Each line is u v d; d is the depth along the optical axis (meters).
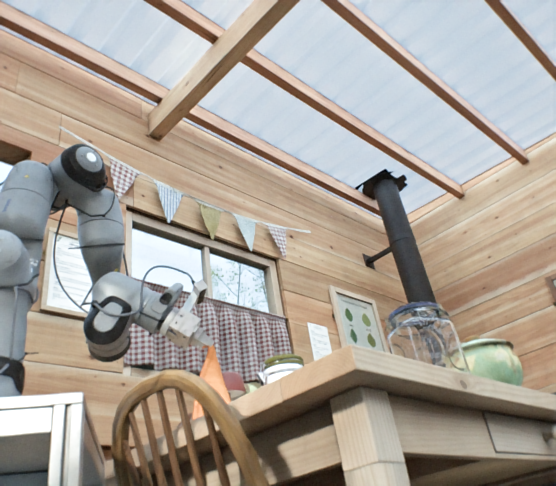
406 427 0.909
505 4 2.426
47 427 0.764
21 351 1.034
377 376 0.832
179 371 0.938
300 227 3.158
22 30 2.225
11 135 2.080
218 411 0.876
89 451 0.887
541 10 2.503
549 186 3.229
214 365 1.228
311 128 3.044
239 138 2.919
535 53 2.606
